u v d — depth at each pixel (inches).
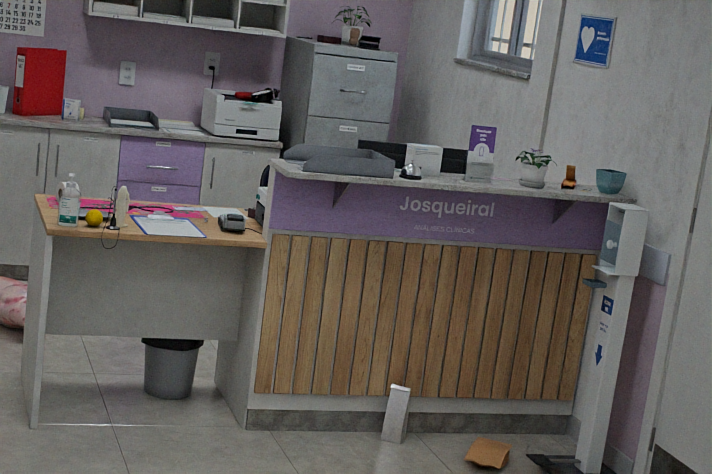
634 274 183.42
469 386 199.33
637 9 195.20
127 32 269.59
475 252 194.25
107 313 190.44
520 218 195.30
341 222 186.64
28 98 256.58
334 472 178.81
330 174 176.33
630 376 190.94
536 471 189.51
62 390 197.83
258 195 196.15
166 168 259.85
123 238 177.20
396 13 286.42
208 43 275.28
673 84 184.52
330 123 262.42
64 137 253.96
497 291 196.93
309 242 186.45
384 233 189.09
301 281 186.81
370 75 262.61
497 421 203.52
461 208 191.89
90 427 183.84
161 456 176.42
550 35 222.23
